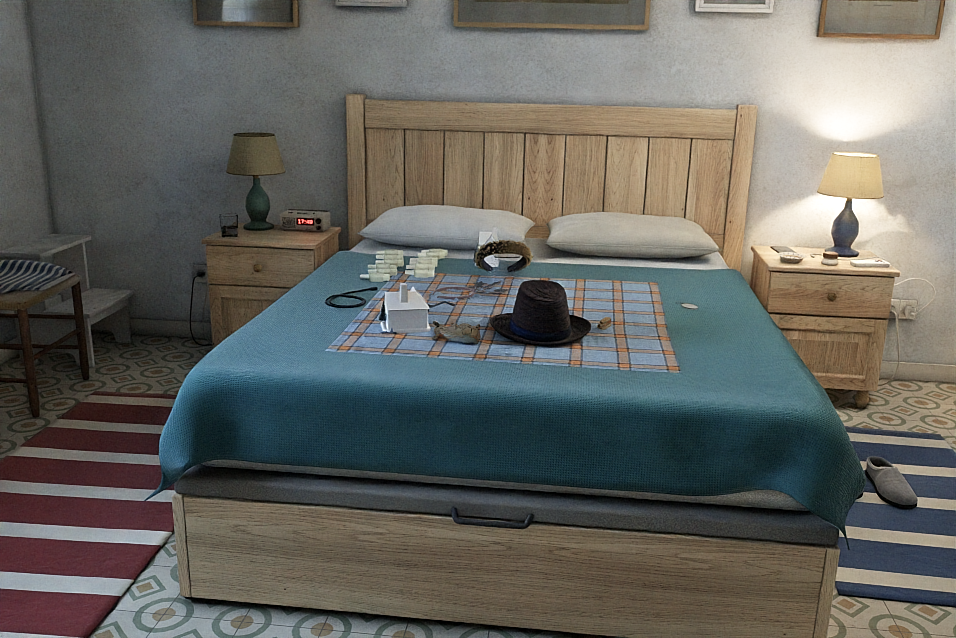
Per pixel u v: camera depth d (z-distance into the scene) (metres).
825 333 3.452
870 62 3.545
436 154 3.809
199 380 2.080
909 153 3.624
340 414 2.042
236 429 2.090
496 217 3.507
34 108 3.986
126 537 2.495
